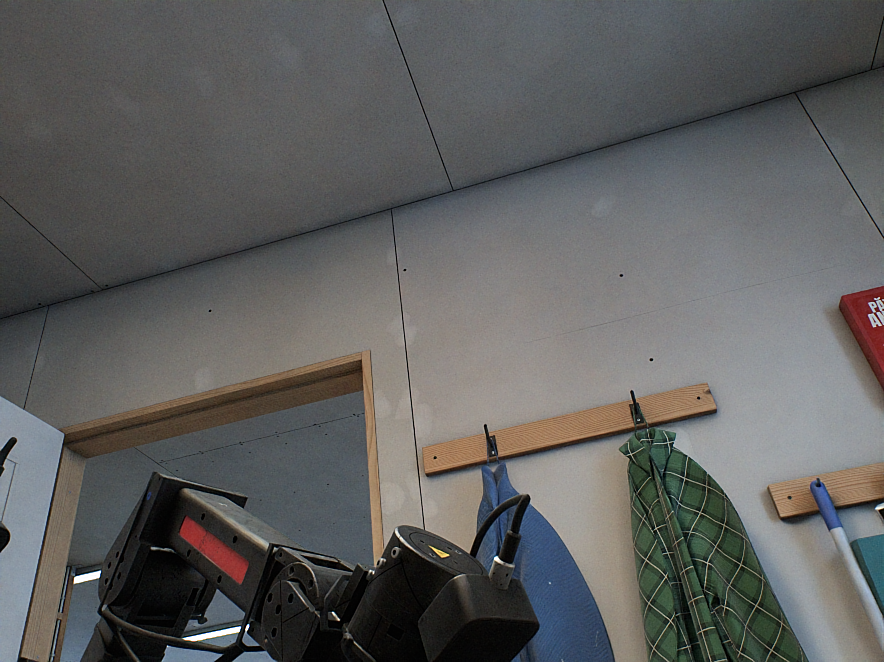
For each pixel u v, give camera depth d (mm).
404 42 1861
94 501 3726
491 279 2064
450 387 1911
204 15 1750
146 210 2215
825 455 1574
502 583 374
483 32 1863
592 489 1668
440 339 2001
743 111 2143
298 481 3805
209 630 5624
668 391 1721
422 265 2160
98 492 3652
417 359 1986
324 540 4496
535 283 2016
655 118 2146
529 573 1512
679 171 2089
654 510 1530
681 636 1361
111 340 2339
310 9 1766
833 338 1707
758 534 1526
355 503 4107
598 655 1450
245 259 2374
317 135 2062
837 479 1522
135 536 647
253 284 2304
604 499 1648
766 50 2003
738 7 1889
